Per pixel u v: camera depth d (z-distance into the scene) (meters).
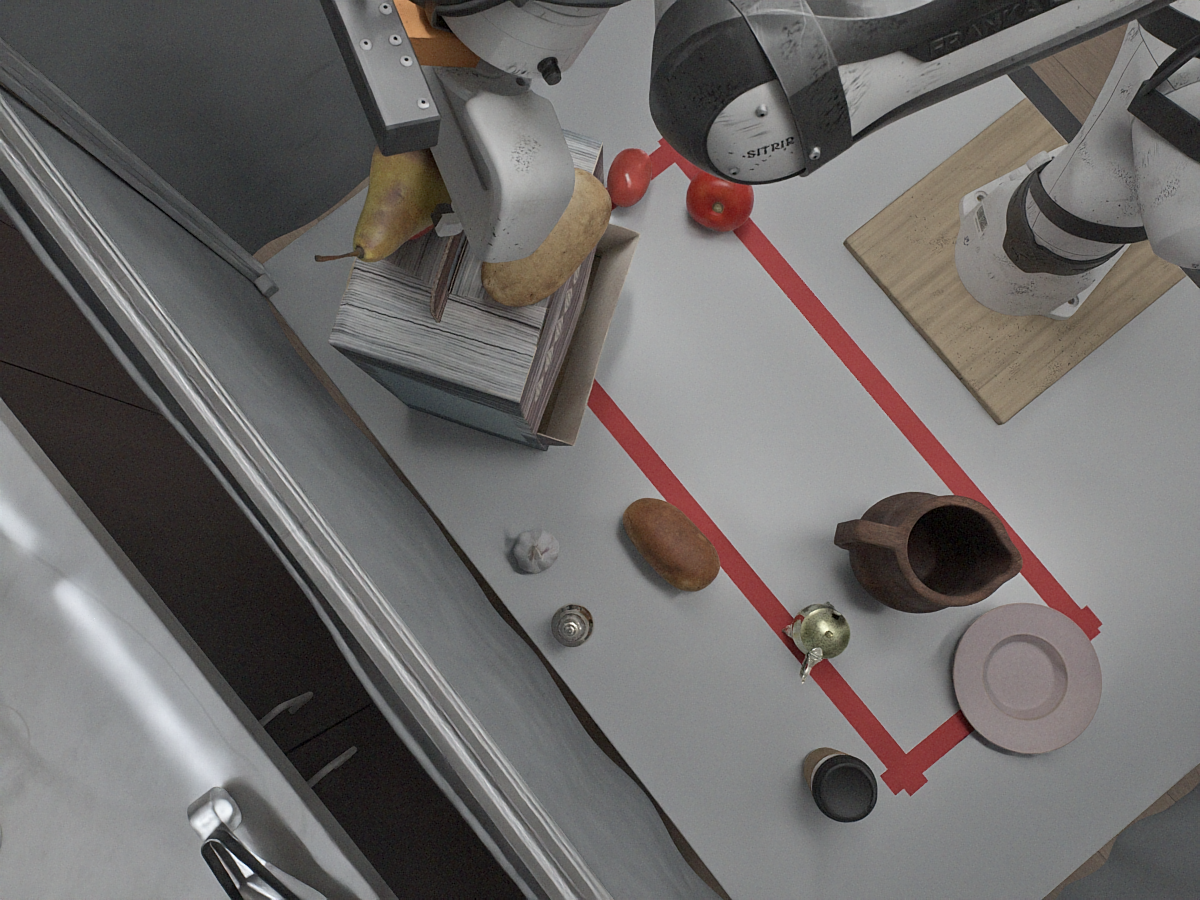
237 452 0.449
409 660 0.433
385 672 0.433
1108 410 1.024
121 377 1.482
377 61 0.426
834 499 1.013
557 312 0.781
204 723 0.896
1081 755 0.980
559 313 0.795
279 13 0.756
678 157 1.059
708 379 1.029
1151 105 0.677
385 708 0.436
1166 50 0.677
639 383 1.028
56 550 0.916
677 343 1.033
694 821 0.973
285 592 1.396
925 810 0.974
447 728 0.434
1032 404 1.025
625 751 0.981
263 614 1.249
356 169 1.028
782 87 0.357
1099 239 0.819
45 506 0.921
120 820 0.885
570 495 1.014
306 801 0.893
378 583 0.579
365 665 0.452
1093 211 0.805
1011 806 0.974
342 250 1.047
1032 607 0.975
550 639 0.995
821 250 1.046
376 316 0.721
